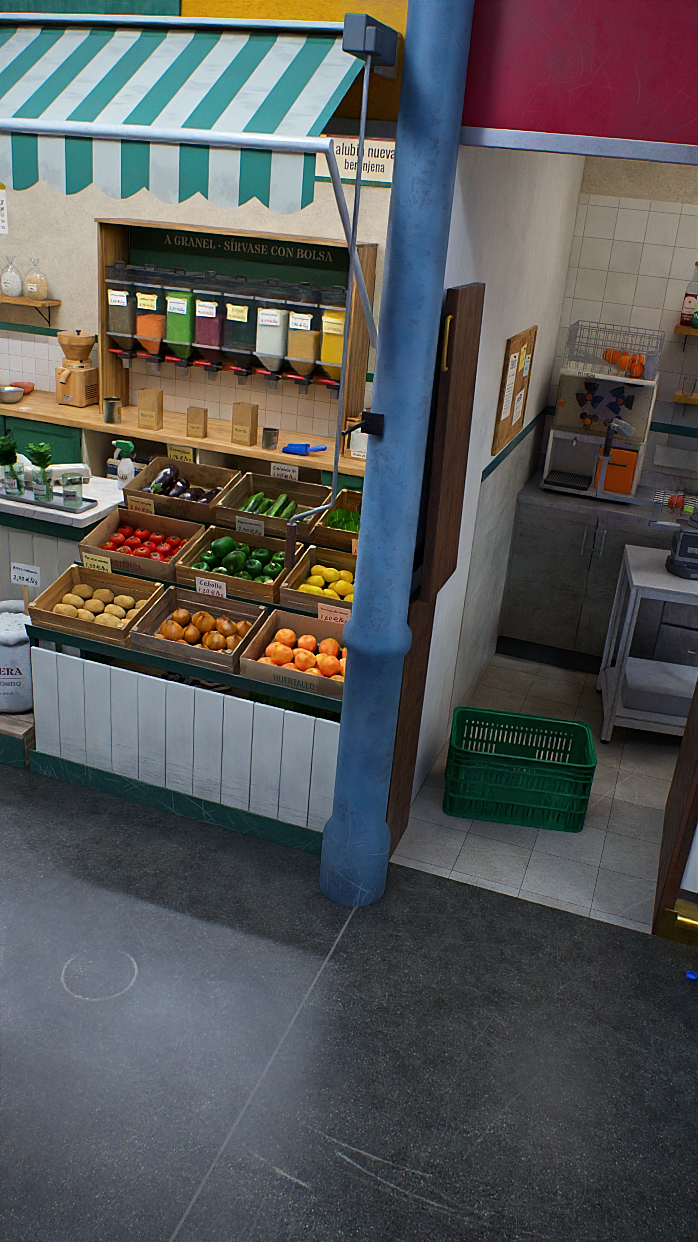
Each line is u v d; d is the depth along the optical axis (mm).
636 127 2403
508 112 2485
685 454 5071
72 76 2526
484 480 3941
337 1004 2913
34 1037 2699
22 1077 2574
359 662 3004
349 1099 2606
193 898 3290
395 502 2795
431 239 2524
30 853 3426
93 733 3722
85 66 2549
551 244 4351
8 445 4015
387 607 2923
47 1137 2417
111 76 2500
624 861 3680
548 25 2385
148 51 2556
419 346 2629
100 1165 2361
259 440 5540
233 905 3275
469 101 2506
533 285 4125
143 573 3797
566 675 5110
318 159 5199
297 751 3439
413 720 3456
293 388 5711
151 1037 2738
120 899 3252
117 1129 2458
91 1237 2193
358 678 3025
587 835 3816
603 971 3133
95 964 2974
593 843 3770
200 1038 2751
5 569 4189
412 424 2714
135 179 2389
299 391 5474
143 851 3494
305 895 3354
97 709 3673
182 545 3953
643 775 4260
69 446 5714
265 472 5946
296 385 5698
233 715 3475
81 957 2995
